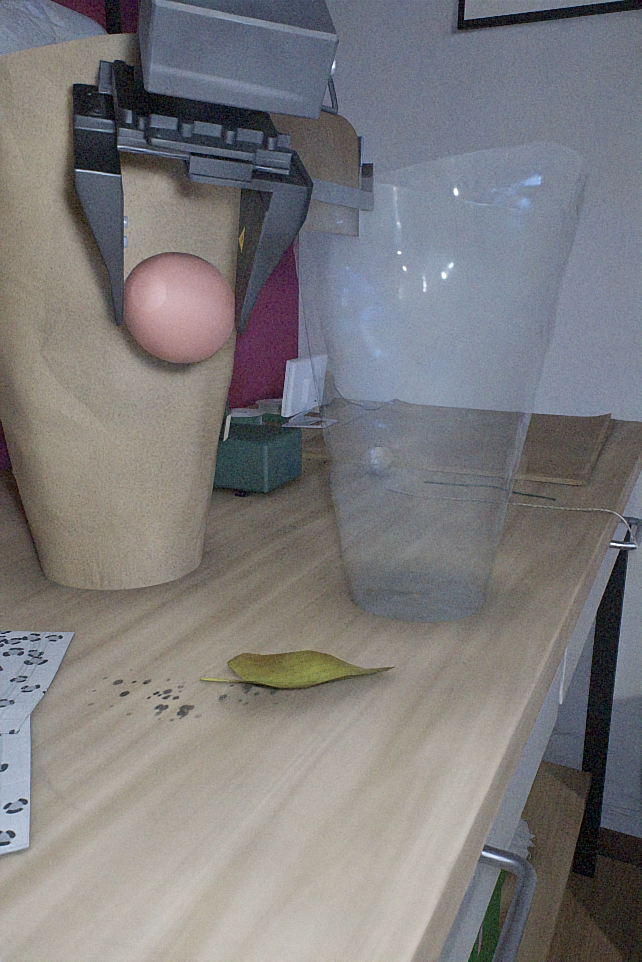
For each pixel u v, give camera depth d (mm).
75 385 572
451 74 1477
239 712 463
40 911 319
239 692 485
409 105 1518
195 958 298
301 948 303
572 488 971
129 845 355
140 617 588
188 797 388
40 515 631
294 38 295
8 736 431
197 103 387
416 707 471
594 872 1611
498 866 469
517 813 609
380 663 524
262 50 297
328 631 570
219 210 575
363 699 479
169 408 598
